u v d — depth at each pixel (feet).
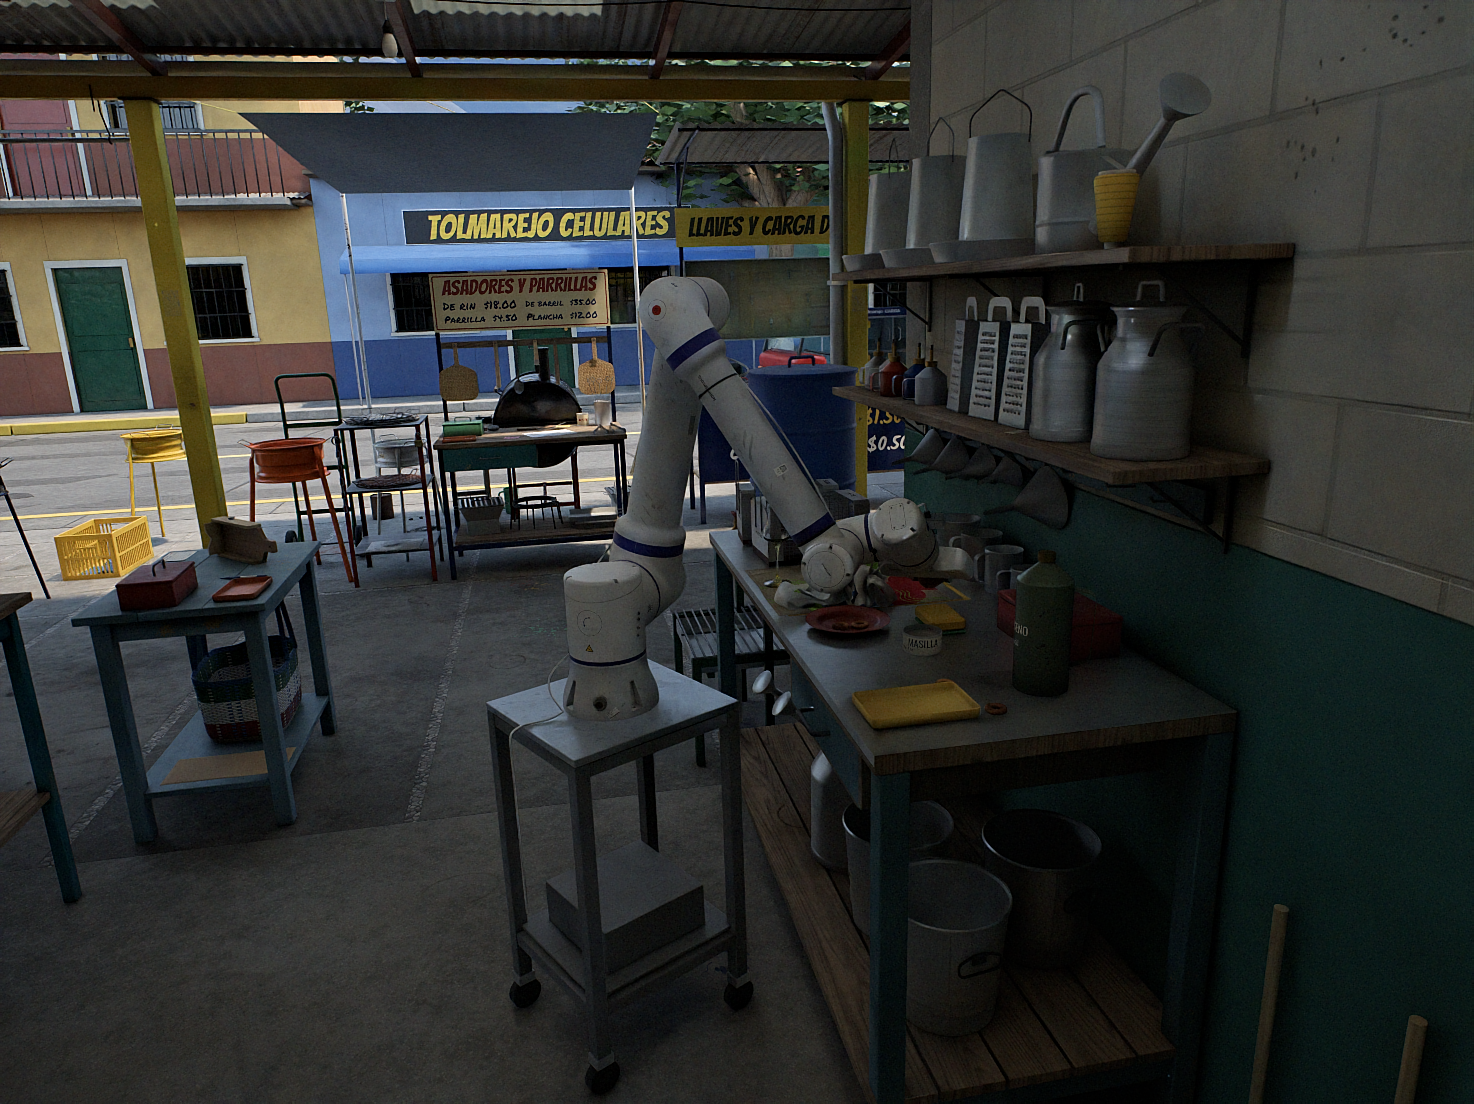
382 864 9.286
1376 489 4.315
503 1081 6.659
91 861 9.502
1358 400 4.373
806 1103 6.397
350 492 17.973
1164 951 6.188
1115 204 4.828
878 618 6.803
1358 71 4.235
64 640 15.974
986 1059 5.765
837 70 17.534
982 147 6.393
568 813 10.096
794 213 22.882
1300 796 4.917
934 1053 5.823
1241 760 5.330
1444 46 3.833
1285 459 4.835
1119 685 5.662
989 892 6.252
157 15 14.125
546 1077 6.681
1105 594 6.532
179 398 16.397
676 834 9.636
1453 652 4.005
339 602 17.534
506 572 19.113
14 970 7.953
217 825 10.087
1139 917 6.437
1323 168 4.462
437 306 19.164
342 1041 7.069
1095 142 6.229
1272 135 4.751
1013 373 6.312
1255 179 4.885
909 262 7.384
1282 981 5.151
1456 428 3.912
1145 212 5.780
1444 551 4.008
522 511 24.575
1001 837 6.944
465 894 8.774
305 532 23.064
